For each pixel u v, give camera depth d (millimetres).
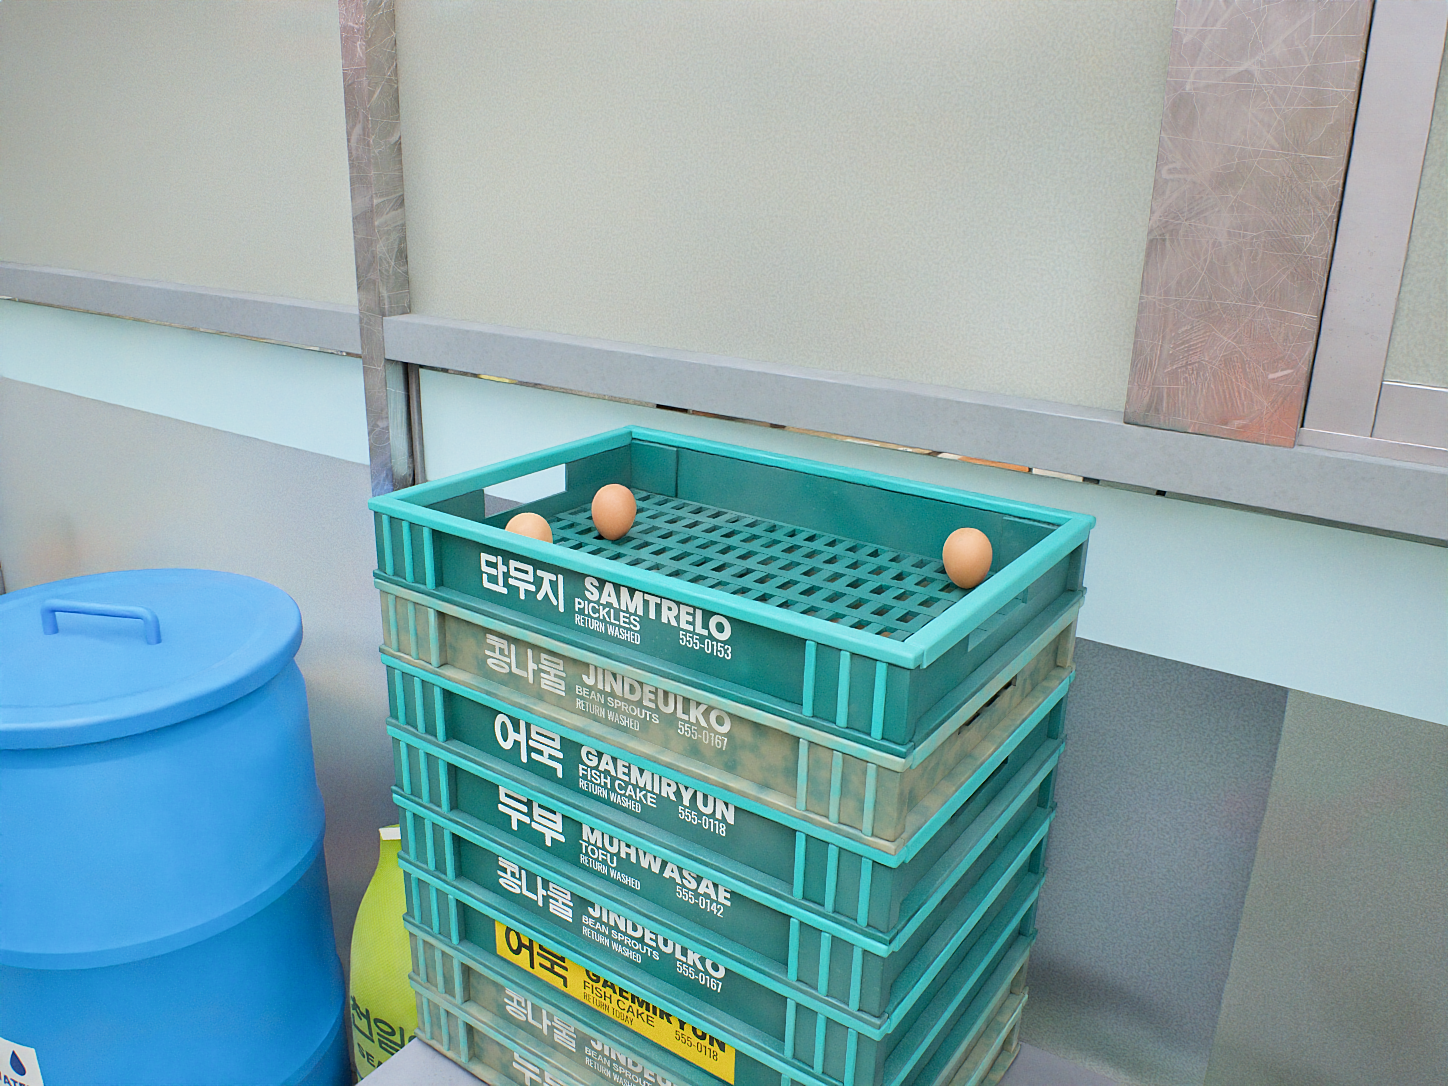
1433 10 854
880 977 834
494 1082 1170
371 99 1463
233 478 4675
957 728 847
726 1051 967
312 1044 1671
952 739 882
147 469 4495
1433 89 868
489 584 989
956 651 847
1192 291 981
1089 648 1326
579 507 1259
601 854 996
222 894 1474
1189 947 1352
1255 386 973
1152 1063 1324
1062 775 1386
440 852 1120
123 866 1382
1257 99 914
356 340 1591
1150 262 994
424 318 1547
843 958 850
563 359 1392
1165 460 1033
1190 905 1338
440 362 1510
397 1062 1212
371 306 1554
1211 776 1284
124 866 1382
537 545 929
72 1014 1426
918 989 896
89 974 1408
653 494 1310
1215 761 1278
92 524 4139
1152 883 1357
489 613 978
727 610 825
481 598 1001
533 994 1085
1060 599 1032
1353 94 877
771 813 851
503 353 1444
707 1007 961
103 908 1388
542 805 1025
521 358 1429
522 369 1433
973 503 1090
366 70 1447
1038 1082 1207
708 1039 976
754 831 884
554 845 1030
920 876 884
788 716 818
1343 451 968
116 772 1355
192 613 1618
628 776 951
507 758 1038
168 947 1433
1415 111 878
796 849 846
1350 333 945
